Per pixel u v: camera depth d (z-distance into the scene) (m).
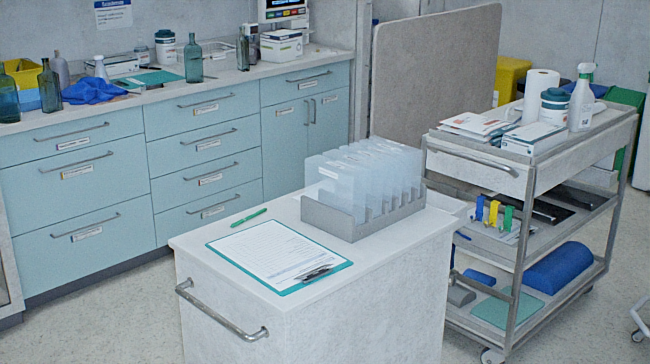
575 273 2.939
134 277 3.254
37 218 2.814
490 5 3.822
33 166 2.736
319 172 1.740
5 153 2.637
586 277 2.918
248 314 1.553
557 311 2.745
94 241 3.046
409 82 3.442
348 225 1.692
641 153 4.202
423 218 1.848
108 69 3.314
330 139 4.011
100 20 3.384
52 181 2.815
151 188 3.189
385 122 3.385
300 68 3.633
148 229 3.245
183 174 3.302
